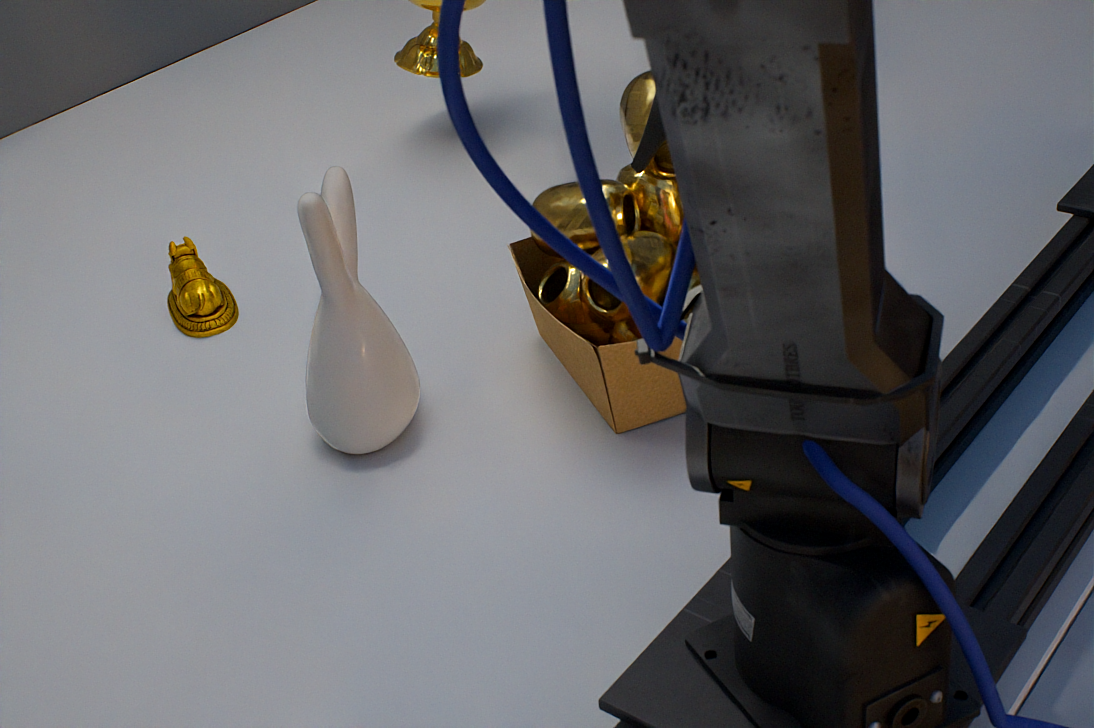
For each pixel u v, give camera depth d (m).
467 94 1.212
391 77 1.266
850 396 0.428
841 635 0.472
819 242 0.367
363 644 0.645
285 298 0.934
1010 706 0.575
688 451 0.478
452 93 0.405
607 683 0.609
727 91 0.325
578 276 0.793
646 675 0.561
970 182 0.976
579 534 0.696
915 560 0.464
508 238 0.975
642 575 0.665
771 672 0.526
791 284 0.387
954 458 0.708
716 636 0.570
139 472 0.780
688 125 0.340
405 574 0.683
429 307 0.904
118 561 0.715
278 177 1.103
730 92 0.325
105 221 1.066
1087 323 0.810
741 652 0.540
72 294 0.970
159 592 0.691
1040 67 1.135
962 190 0.967
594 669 0.616
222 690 0.629
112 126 1.233
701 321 0.450
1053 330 0.789
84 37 1.275
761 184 0.352
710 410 0.462
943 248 0.901
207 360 0.875
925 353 0.438
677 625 0.583
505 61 1.271
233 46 1.384
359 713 0.608
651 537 0.688
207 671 0.640
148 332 0.913
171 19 1.345
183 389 0.849
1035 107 1.071
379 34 1.370
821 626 0.482
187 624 0.669
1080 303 0.820
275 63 1.330
